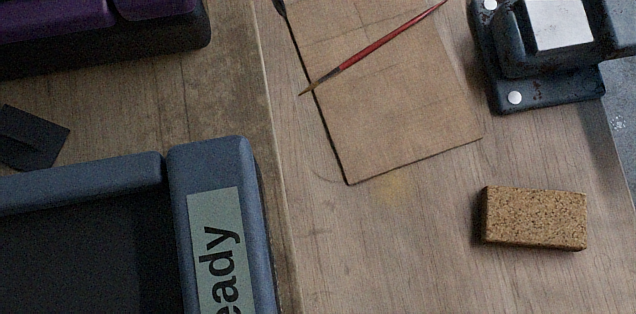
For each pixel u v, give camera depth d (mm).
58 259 290
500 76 760
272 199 347
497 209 709
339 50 781
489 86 774
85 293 286
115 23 319
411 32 786
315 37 785
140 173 283
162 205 296
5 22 300
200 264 269
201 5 329
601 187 744
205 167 279
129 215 294
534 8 700
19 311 284
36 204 282
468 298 714
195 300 266
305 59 778
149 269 289
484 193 725
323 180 746
